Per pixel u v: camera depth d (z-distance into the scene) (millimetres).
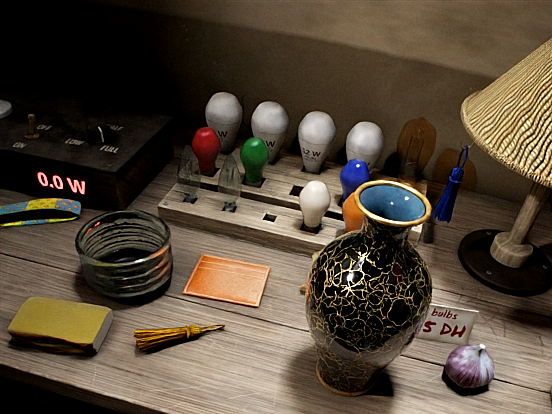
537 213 678
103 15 832
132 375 545
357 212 664
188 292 637
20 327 540
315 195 666
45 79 946
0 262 642
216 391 543
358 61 796
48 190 732
